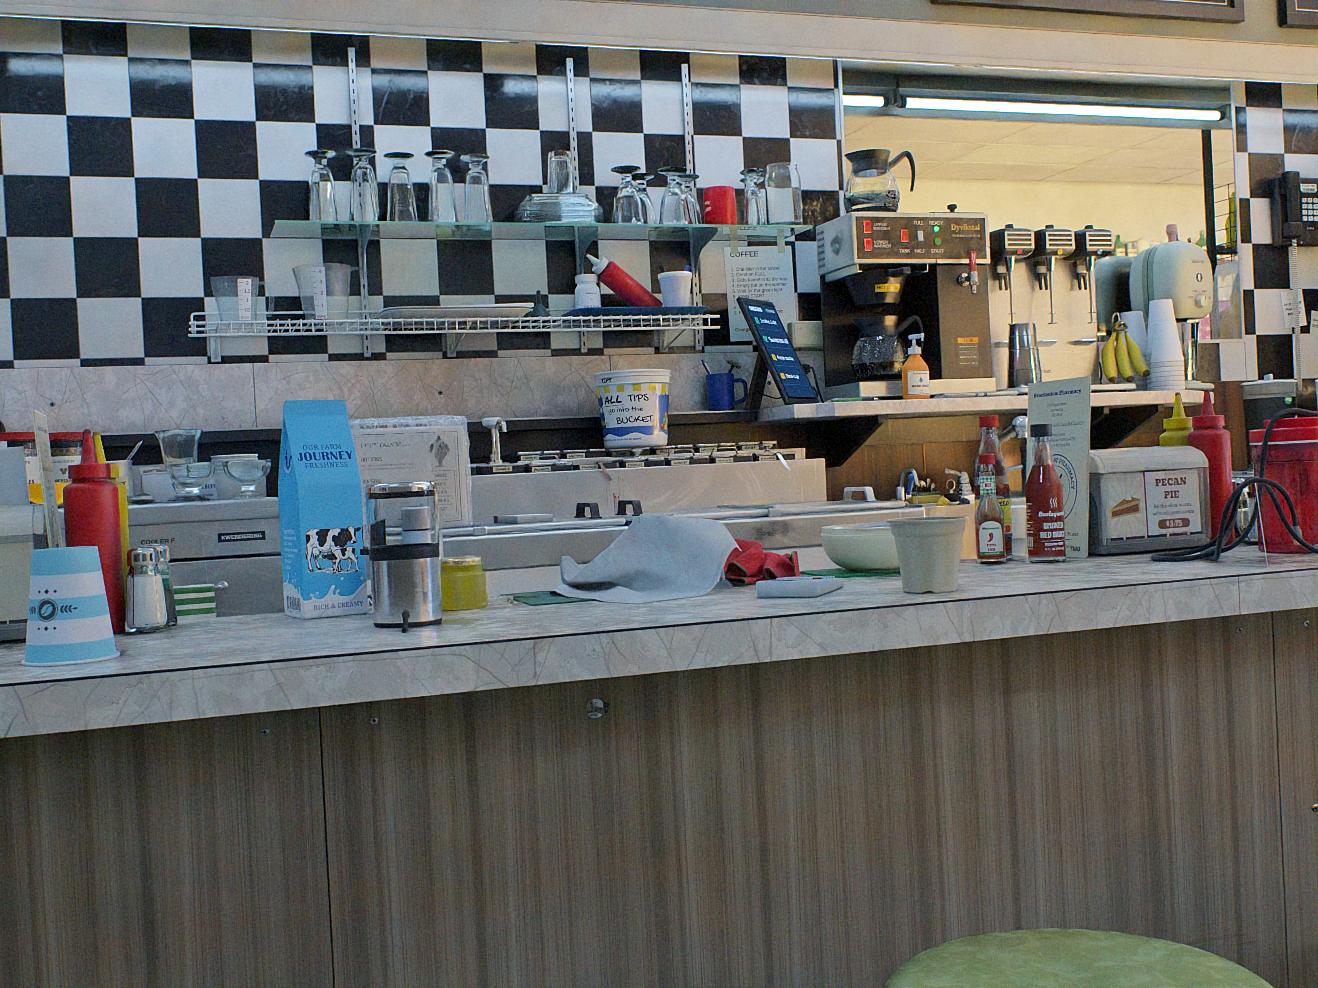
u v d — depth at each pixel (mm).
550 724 1523
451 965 1487
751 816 1599
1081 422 2037
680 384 3760
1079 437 2040
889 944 1655
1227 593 1654
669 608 1591
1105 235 3879
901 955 1660
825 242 3781
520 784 1512
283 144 3433
